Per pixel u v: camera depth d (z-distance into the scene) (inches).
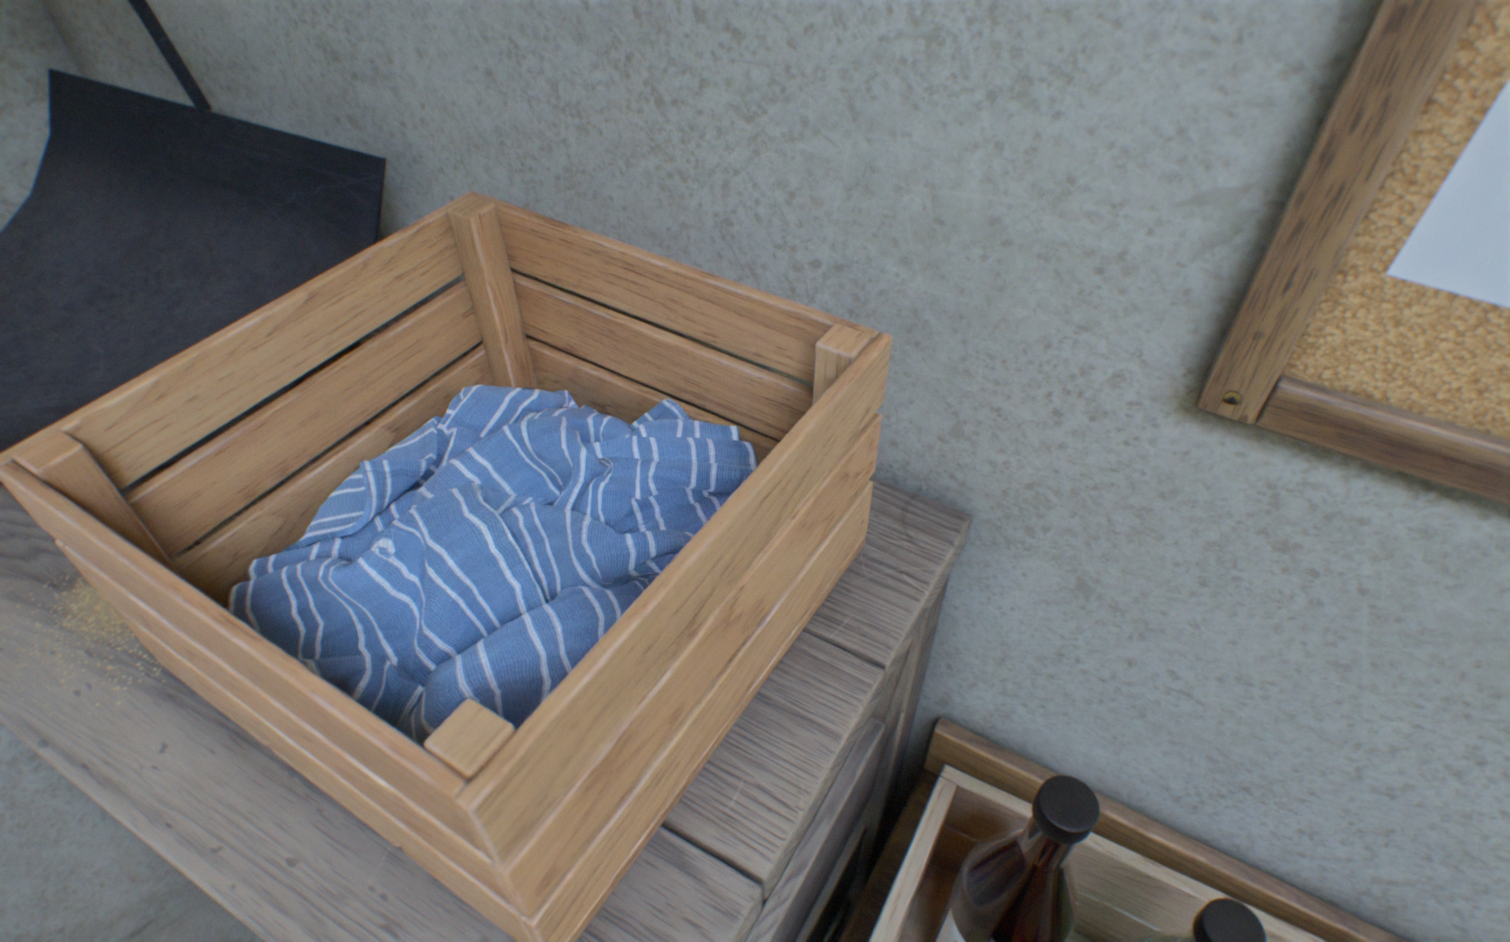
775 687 19.45
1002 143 16.79
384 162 24.58
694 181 21.19
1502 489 15.32
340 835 17.22
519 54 21.52
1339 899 25.45
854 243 19.94
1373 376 15.59
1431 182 13.40
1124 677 24.28
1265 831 25.26
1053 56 15.38
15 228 29.67
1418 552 17.62
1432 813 21.65
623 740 14.07
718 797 17.69
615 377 23.57
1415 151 13.26
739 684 18.01
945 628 27.01
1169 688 23.64
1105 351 18.40
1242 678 22.09
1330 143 13.45
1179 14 14.05
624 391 23.48
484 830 11.39
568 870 14.49
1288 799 23.95
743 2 17.71
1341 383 15.95
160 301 26.94
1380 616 18.97
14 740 40.04
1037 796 18.47
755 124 19.33
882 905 28.28
